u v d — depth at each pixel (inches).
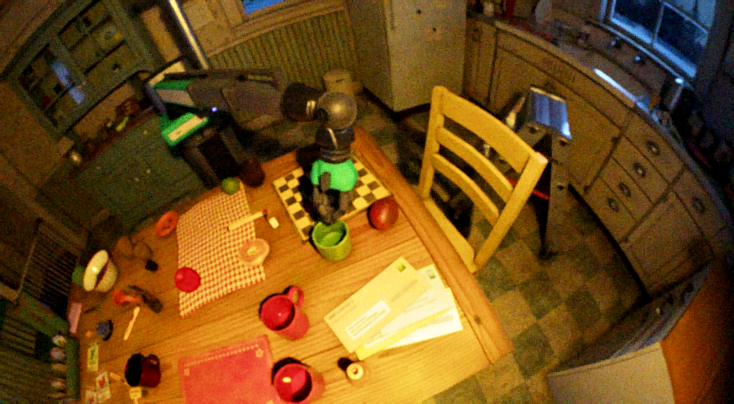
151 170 72.65
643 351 15.29
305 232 29.62
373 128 82.59
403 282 24.26
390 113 82.31
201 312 27.44
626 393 17.15
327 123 16.73
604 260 44.74
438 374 19.88
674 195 21.46
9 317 39.85
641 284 36.95
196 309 27.76
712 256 13.31
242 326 25.69
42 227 69.05
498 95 64.29
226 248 30.99
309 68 82.30
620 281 40.88
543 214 55.09
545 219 54.31
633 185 32.09
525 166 20.90
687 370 8.73
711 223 12.90
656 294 30.37
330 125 16.85
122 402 23.21
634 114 24.99
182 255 32.20
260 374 22.69
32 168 58.34
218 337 25.55
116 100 61.48
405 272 24.71
